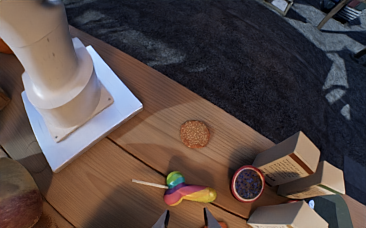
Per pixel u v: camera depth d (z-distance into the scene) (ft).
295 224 0.512
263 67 5.714
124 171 0.919
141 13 5.874
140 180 0.913
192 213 0.873
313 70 6.513
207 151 1.046
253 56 5.820
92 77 0.813
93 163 0.905
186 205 0.889
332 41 9.490
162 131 1.056
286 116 4.955
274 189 0.992
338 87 6.611
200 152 1.036
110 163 0.924
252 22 6.940
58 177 0.822
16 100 0.950
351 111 6.036
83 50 0.852
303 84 5.773
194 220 0.856
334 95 6.170
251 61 5.639
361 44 10.918
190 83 4.790
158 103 1.133
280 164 0.783
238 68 5.373
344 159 4.604
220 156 1.044
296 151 0.669
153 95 1.152
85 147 0.883
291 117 4.980
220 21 6.500
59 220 0.705
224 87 4.918
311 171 0.649
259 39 6.412
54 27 0.475
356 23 13.918
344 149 4.852
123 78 1.173
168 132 1.060
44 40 0.468
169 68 4.874
